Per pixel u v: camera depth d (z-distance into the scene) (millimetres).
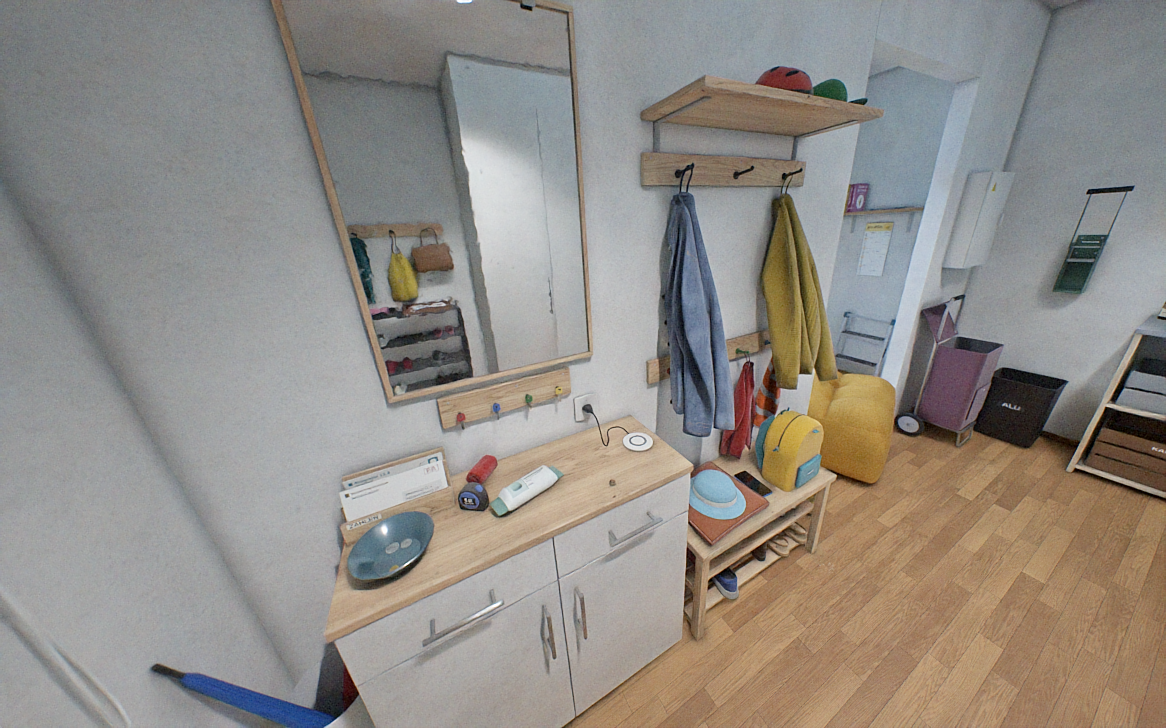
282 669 919
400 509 829
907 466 2145
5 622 423
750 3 1049
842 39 1270
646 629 1131
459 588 732
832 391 2278
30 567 458
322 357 783
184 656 648
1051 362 2257
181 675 610
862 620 1345
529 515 852
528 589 829
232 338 701
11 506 452
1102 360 2081
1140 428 1987
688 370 1089
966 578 1475
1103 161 1947
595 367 1151
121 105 559
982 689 1133
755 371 1587
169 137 591
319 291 747
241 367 720
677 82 1008
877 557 1588
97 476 566
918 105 2574
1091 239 2030
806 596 1442
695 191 1146
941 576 1489
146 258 617
